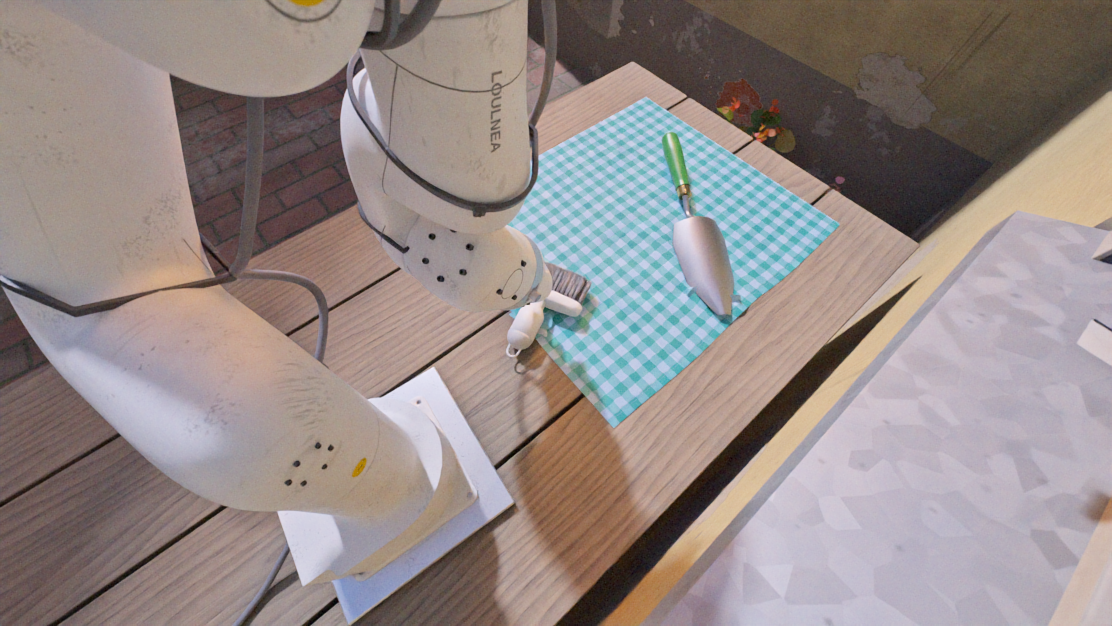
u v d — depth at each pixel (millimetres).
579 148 682
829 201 630
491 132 206
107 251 201
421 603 383
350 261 569
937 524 185
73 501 422
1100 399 206
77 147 176
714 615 180
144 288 210
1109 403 203
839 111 1352
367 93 231
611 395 480
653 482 435
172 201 220
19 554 399
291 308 533
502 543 407
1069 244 272
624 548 406
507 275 313
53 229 185
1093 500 179
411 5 154
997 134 1096
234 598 384
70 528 410
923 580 173
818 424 246
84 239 193
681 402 477
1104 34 884
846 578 179
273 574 382
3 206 173
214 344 195
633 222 604
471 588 389
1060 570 166
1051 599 161
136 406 181
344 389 234
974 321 249
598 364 498
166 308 204
